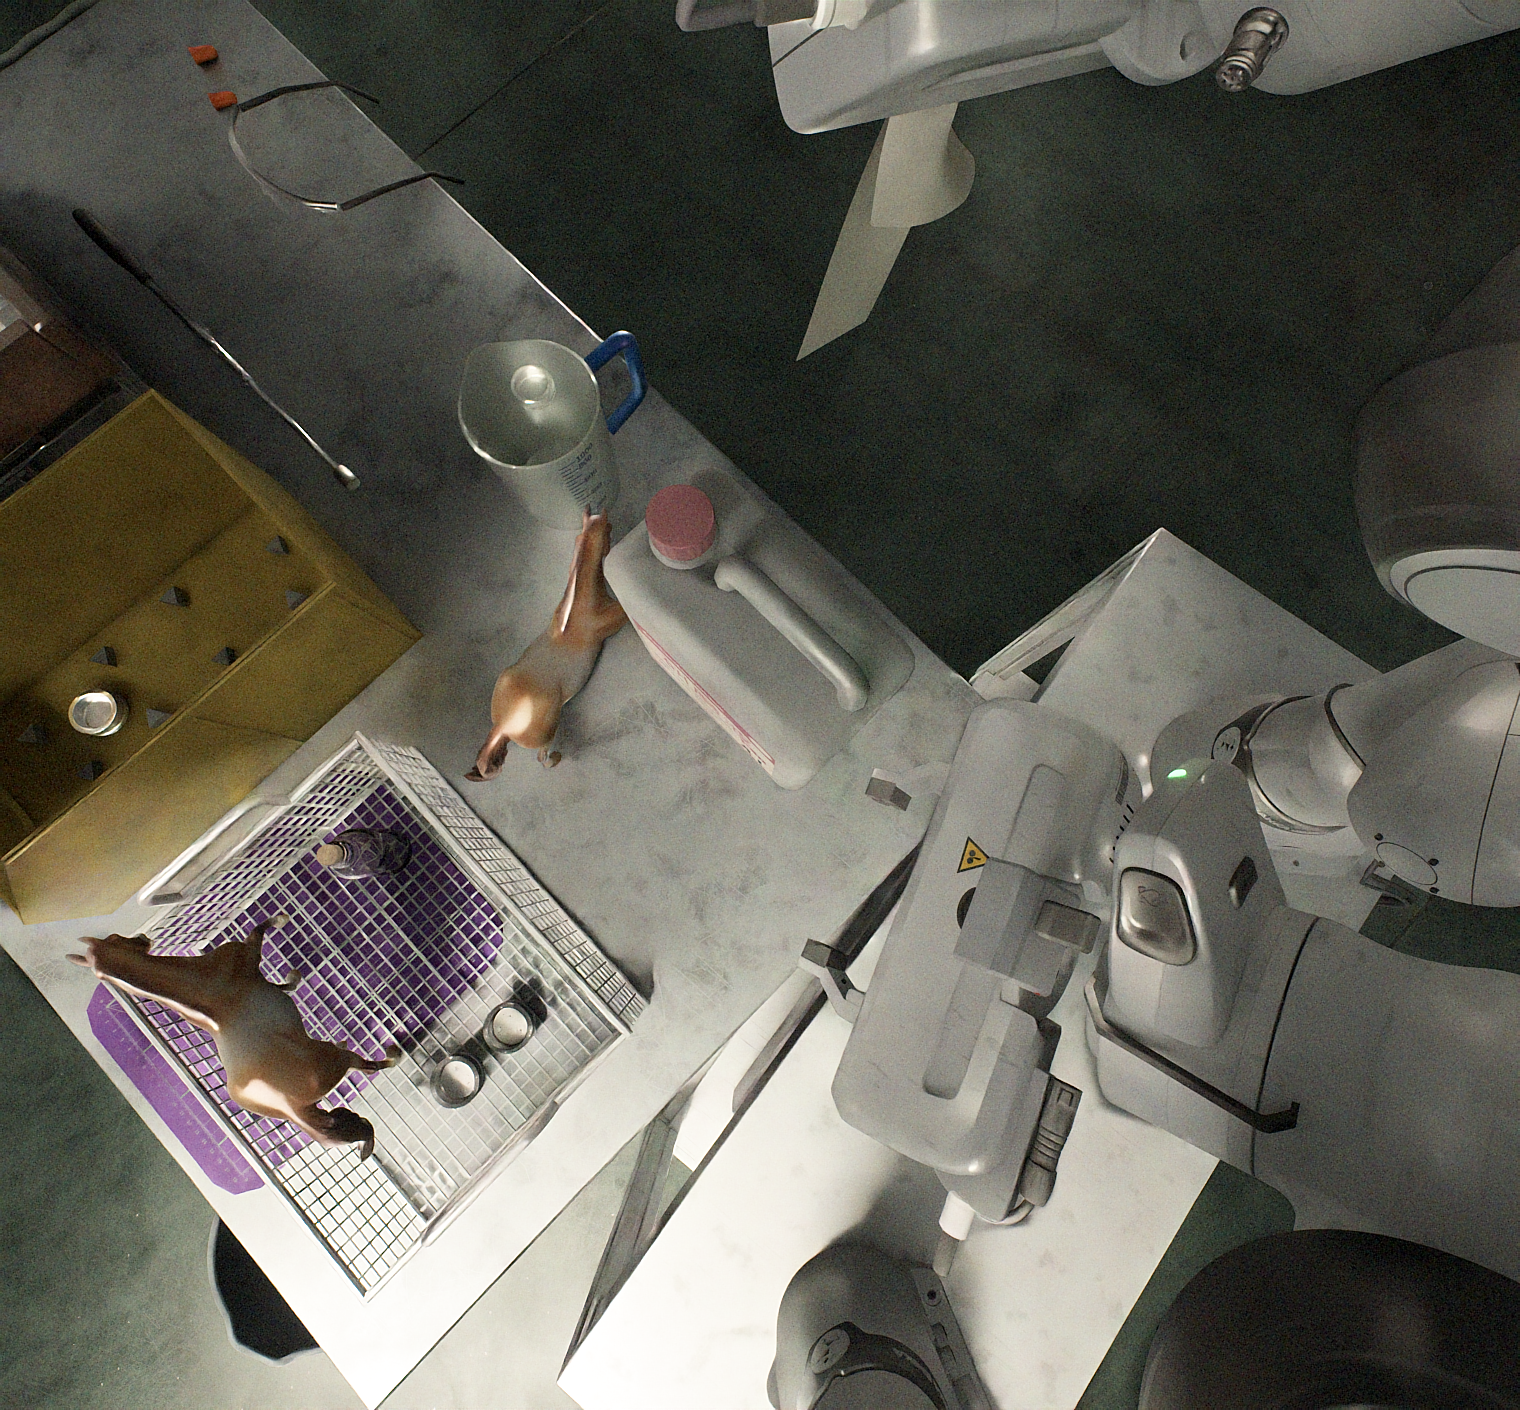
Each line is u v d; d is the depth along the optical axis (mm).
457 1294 598
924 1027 313
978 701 677
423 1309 596
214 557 696
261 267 751
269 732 619
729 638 455
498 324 741
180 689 676
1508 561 145
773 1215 722
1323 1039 218
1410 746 453
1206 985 230
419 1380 1338
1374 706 559
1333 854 750
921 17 185
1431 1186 200
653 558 463
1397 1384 132
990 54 194
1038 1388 698
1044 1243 718
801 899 648
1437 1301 142
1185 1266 1367
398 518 707
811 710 448
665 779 666
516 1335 1349
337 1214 607
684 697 678
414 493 711
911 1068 309
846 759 668
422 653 685
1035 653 1216
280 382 730
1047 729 328
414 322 741
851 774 666
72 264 751
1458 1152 195
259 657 541
